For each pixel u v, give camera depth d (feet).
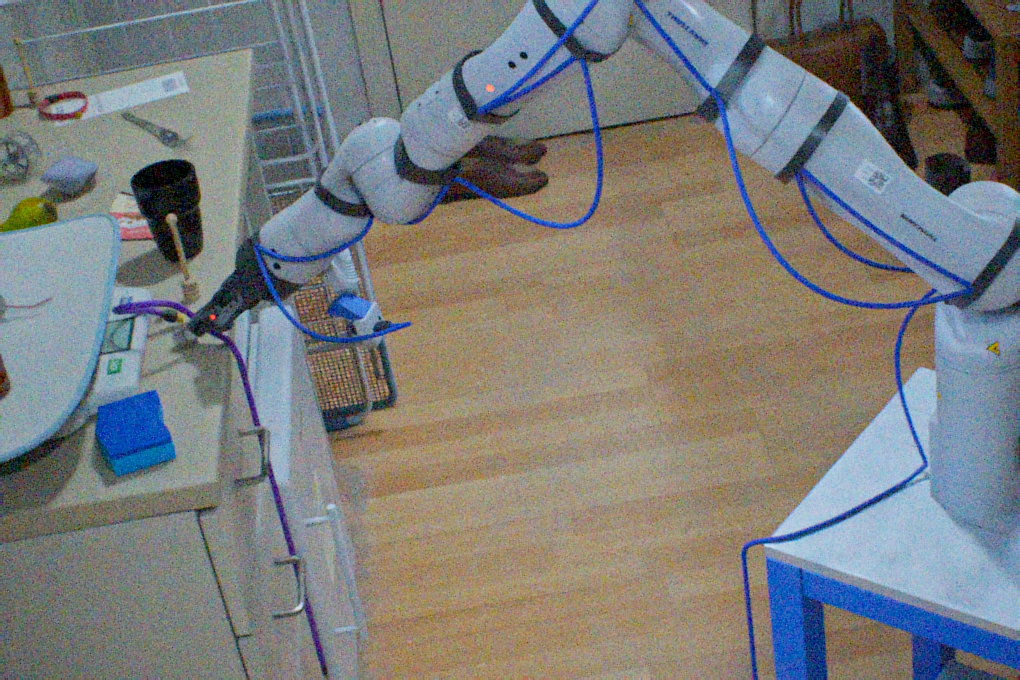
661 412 10.320
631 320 11.187
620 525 9.512
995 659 5.403
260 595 6.488
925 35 12.505
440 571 9.400
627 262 11.785
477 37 12.938
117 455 5.871
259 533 6.724
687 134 13.210
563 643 8.803
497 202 5.620
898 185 5.123
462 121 5.452
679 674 8.506
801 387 10.331
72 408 5.852
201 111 8.309
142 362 6.418
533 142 13.196
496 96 5.325
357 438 10.528
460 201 12.826
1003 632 5.316
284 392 7.932
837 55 12.709
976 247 5.135
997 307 5.234
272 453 7.542
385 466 10.255
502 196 12.759
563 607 9.027
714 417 10.206
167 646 6.160
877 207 5.156
